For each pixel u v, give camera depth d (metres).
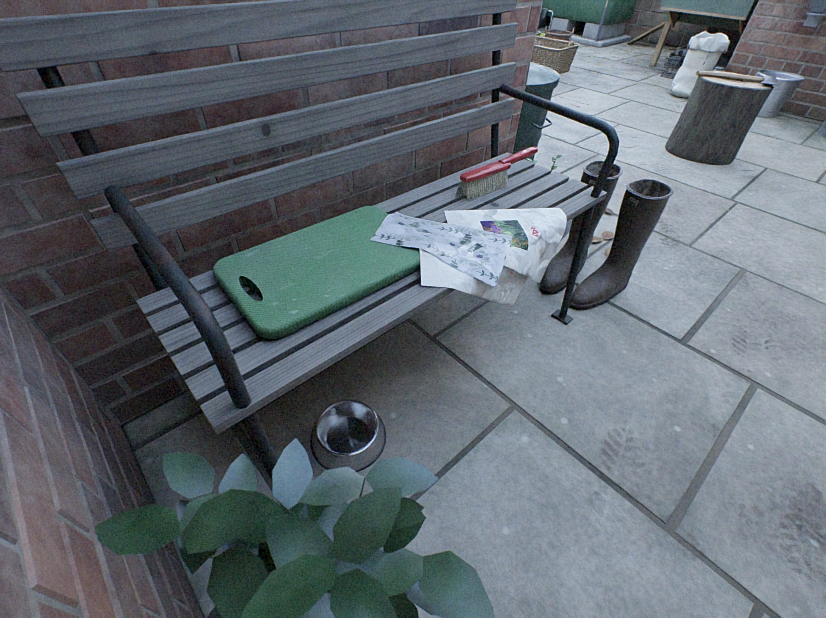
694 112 2.270
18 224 0.692
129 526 0.327
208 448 0.999
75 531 0.454
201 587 0.790
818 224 1.879
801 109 3.033
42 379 0.649
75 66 0.636
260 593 0.272
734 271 1.594
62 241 0.744
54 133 0.586
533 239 0.936
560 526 0.891
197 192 0.732
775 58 3.019
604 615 0.776
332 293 0.734
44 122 0.573
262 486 0.936
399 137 0.978
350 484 0.378
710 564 0.847
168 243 0.874
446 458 0.998
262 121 0.758
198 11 0.636
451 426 1.063
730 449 1.037
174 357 0.652
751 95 2.095
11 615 0.284
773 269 1.612
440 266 0.823
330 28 0.785
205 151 0.719
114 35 0.586
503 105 1.178
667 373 1.211
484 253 0.879
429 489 0.942
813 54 2.870
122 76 0.680
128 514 0.334
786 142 2.639
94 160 0.620
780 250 1.713
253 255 0.811
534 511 0.912
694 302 1.451
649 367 1.226
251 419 0.612
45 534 0.387
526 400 1.126
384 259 0.814
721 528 0.897
